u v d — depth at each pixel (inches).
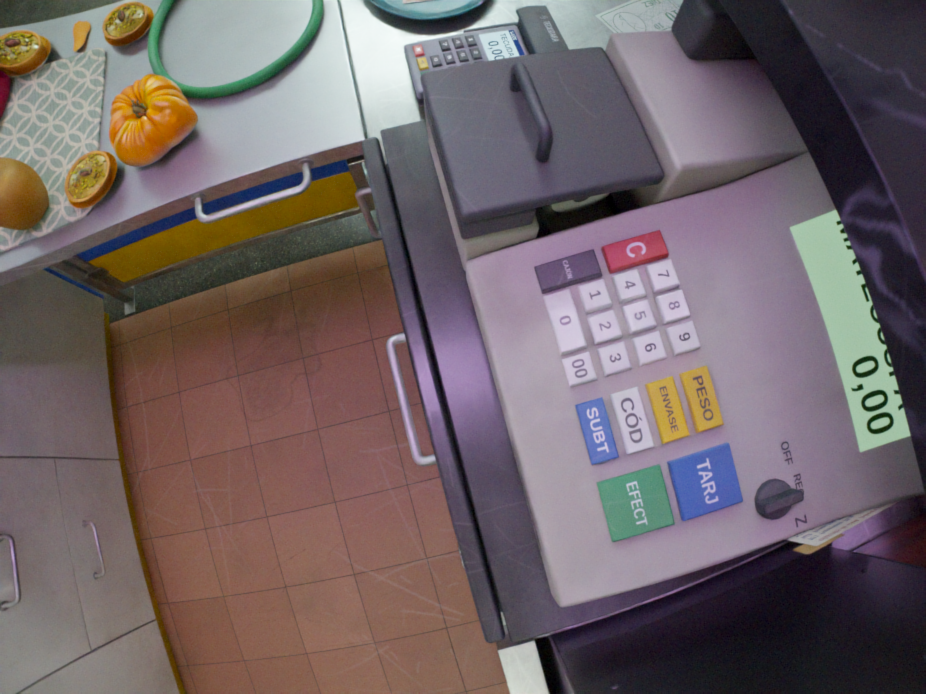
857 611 11.34
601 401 11.96
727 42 10.81
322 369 54.16
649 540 11.57
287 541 50.73
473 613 49.68
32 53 20.58
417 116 20.42
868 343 10.26
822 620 11.74
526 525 13.26
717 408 11.40
